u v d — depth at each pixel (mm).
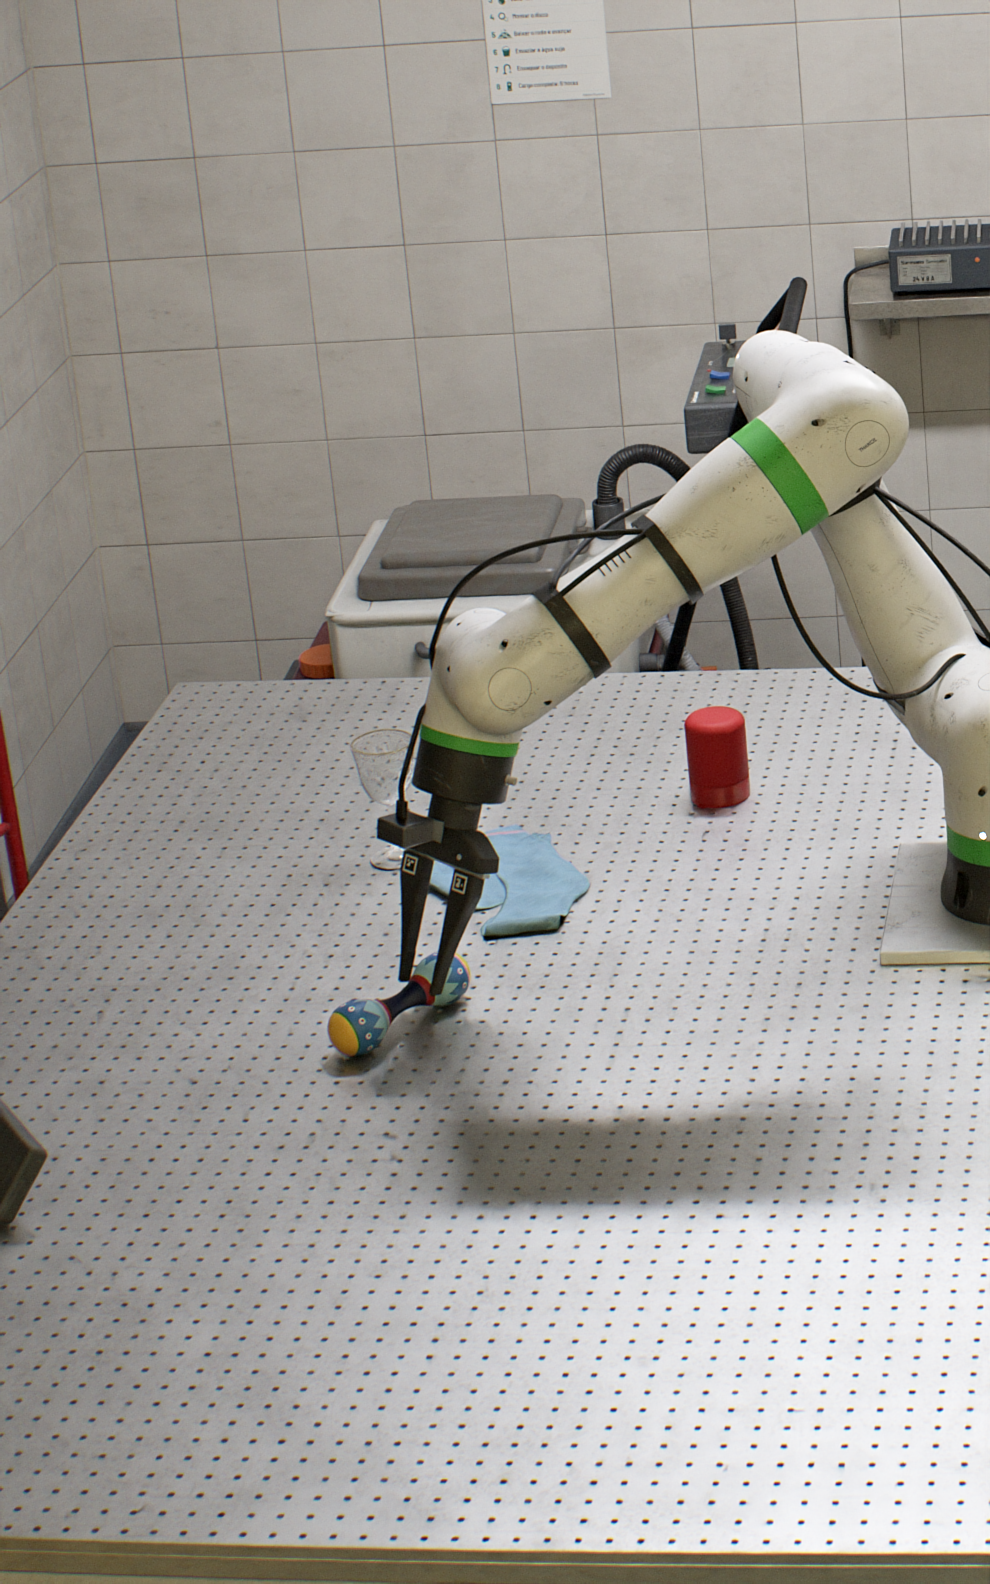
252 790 3876
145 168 5562
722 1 5464
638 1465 2555
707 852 3652
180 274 5622
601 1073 3176
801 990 3324
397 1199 2962
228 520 5766
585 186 5567
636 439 5712
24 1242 2909
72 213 5588
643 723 4018
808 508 3191
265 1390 2672
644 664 5074
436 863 3650
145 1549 2477
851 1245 2858
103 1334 2760
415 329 5651
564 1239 2885
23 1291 2829
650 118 5528
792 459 3176
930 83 5506
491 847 3278
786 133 5535
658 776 3861
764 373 3309
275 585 5805
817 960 3387
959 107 5519
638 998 3323
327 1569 2473
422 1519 2495
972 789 3380
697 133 5536
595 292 5627
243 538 5777
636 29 5480
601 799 3805
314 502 5754
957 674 3440
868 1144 3025
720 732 3737
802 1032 3238
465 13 5473
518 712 3131
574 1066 3191
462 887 3266
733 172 5558
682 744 3950
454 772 3247
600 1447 2580
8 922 3554
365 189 5572
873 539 3451
